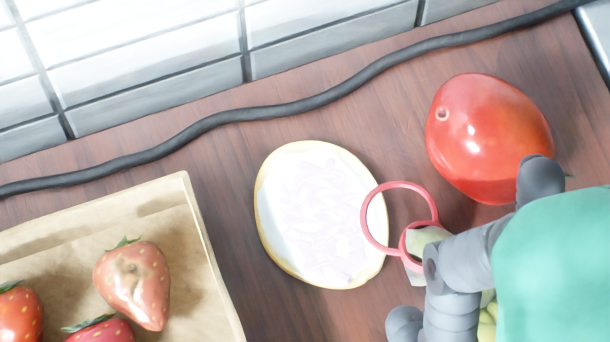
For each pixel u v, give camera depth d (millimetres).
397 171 625
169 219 607
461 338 413
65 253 601
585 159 628
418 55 646
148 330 589
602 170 626
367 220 608
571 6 651
